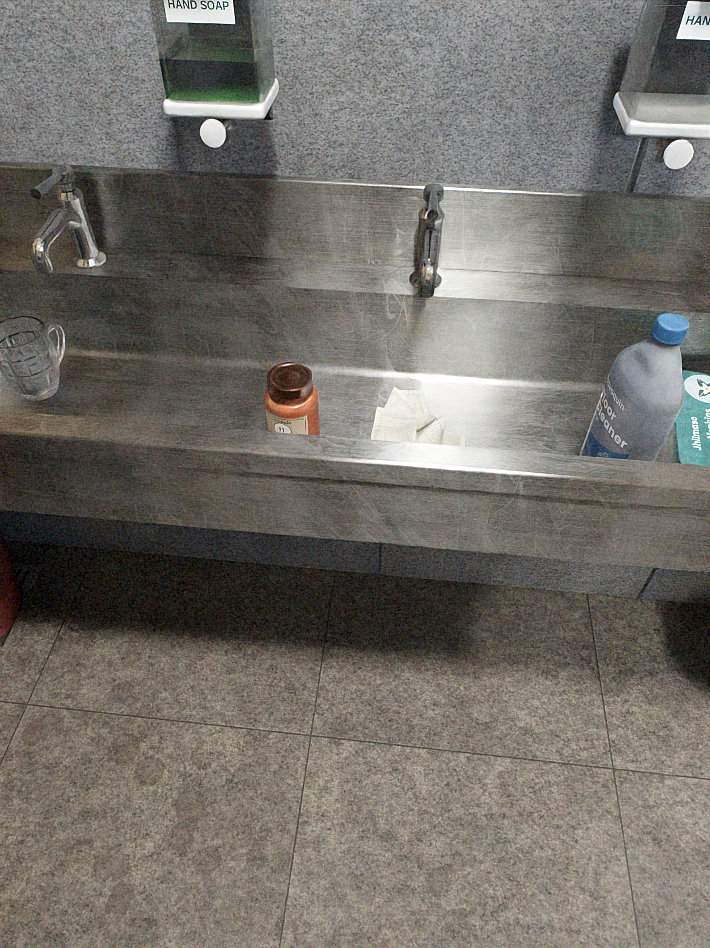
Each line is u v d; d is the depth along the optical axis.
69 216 0.918
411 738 1.367
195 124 0.901
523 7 0.767
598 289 0.959
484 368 1.025
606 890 1.187
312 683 1.446
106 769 1.325
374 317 0.982
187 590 1.603
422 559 1.564
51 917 1.159
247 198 0.950
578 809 1.277
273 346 1.038
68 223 0.921
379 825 1.258
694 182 0.886
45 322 1.053
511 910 1.167
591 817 1.267
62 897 1.179
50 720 1.391
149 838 1.242
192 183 0.942
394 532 0.822
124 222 0.997
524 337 0.979
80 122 0.916
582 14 0.766
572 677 1.456
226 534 1.576
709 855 1.225
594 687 1.441
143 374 1.049
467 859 1.220
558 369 1.012
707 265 0.948
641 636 1.523
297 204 0.948
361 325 0.994
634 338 0.960
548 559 1.512
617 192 0.900
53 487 0.830
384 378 1.043
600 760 1.338
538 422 0.978
